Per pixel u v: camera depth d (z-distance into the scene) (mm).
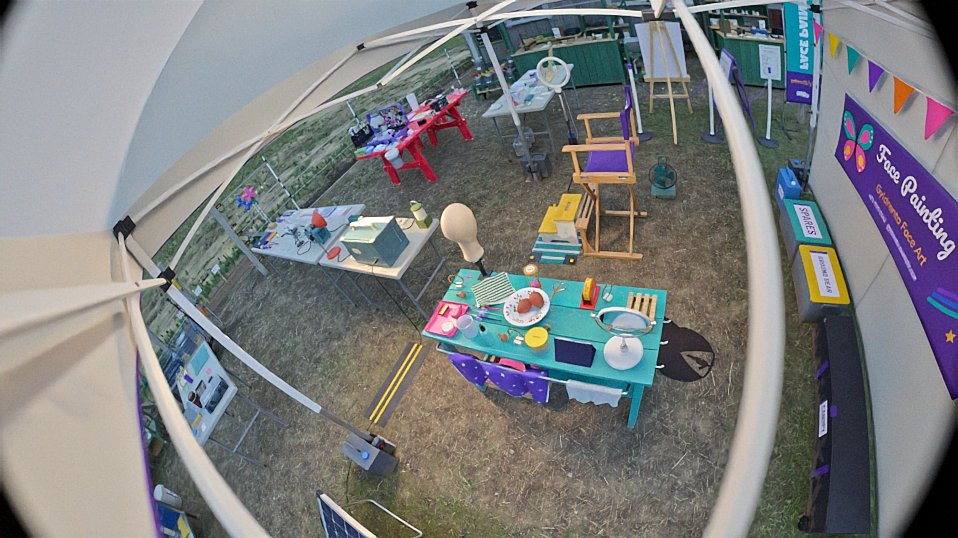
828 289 1094
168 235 911
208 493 121
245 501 1800
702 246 2090
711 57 203
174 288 906
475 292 1662
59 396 70
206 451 2344
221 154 1074
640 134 3426
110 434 97
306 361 2861
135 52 227
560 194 3231
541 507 1348
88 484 50
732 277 1791
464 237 1469
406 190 4661
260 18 733
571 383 1190
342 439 2092
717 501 930
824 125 1254
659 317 1158
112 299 209
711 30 4030
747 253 1840
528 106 3339
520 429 1750
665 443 1322
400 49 1841
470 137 5129
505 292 1586
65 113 121
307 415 2360
